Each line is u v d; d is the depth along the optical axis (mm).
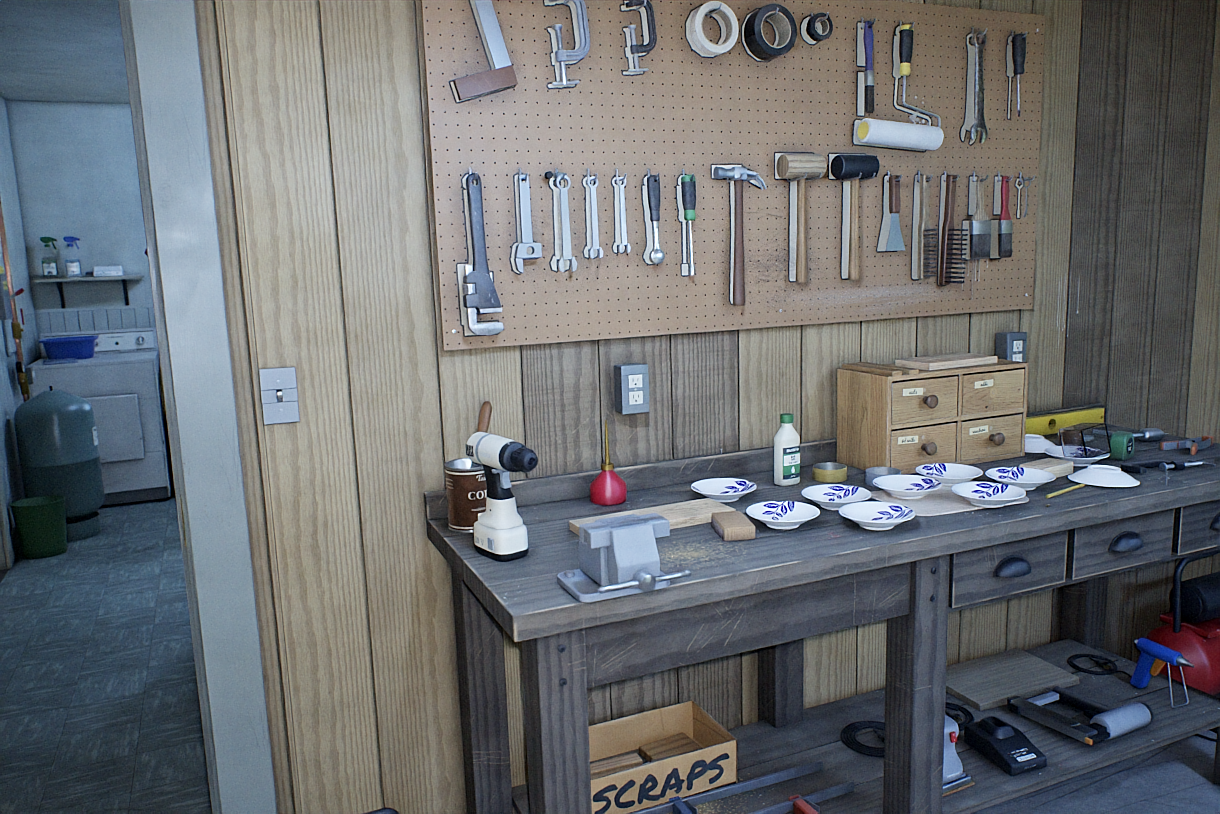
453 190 1958
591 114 2057
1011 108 2539
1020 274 2638
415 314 1987
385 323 1964
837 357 2451
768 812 2019
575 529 1903
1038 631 2915
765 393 2376
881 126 2296
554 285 2079
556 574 1665
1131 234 2832
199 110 1750
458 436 2063
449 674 2135
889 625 1945
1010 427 2428
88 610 4054
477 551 1799
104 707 3151
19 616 4010
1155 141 2817
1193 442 2474
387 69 1893
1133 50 2726
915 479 2146
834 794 2091
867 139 2300
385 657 2068
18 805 2588
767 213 2275
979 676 2616
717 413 2327
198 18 1745
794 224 2310
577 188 2068
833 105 2307
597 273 2116
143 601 4142
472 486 1919
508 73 1936
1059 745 2284
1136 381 2935
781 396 2397
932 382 2299
